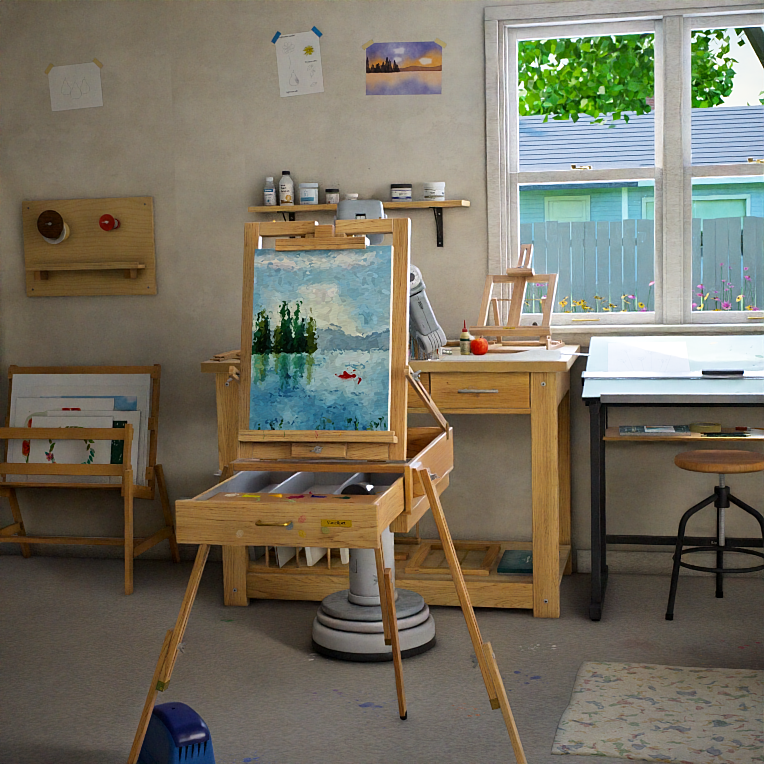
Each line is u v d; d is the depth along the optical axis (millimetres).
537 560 4480
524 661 4040
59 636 4426
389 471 2719
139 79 5279
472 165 5022
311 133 5147
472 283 5072
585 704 3650
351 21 5065
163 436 5425
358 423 2736
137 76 5280
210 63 5207
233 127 5215
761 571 4939
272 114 5174
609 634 4292
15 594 4984
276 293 2807
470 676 3914
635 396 4278
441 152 5043
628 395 4282
